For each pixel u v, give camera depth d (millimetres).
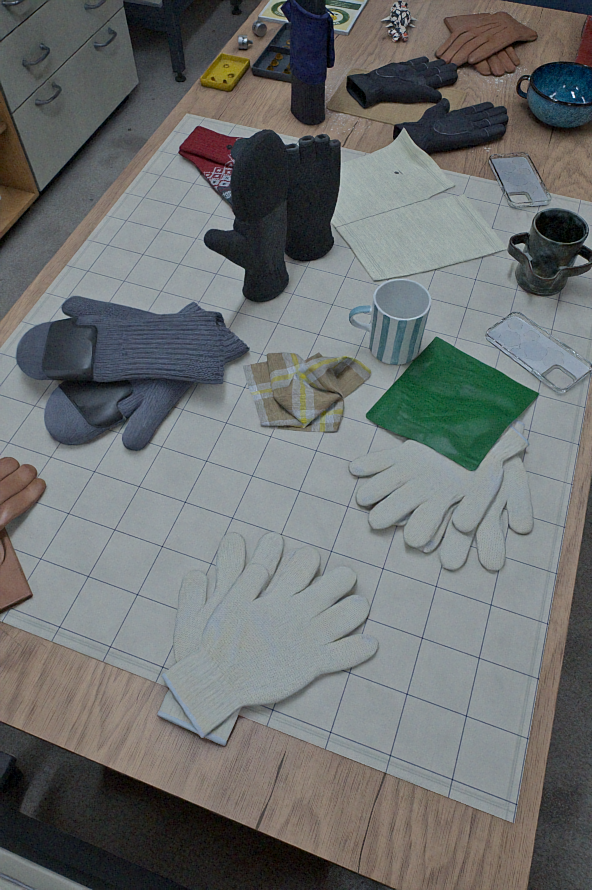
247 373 1003
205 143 1263
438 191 1227
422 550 844
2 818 1277
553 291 1080
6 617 805
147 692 760
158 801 1485
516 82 1430
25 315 1069
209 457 926
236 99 1395
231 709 731
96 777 1511
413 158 1269
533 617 805
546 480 907
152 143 1313
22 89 2256
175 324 980
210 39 3228
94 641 789
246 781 711
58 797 1489
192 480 906
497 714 746
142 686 763
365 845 680
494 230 1176
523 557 847
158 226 1181
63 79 2433
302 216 1065
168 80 3036
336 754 725
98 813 1473
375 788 708
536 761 722
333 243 1144
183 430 950
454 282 1108
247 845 1441
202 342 962
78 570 837
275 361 1003
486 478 885
